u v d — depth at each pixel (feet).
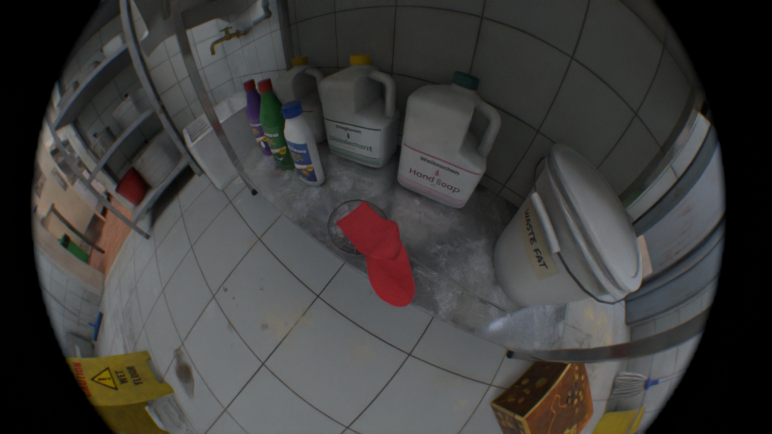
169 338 0.774
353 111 1.172
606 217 0.349
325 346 1.218
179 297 1.152
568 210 0.423
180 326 0.942
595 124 0.501
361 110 1.211
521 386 0.731
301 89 1.366
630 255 0.226
